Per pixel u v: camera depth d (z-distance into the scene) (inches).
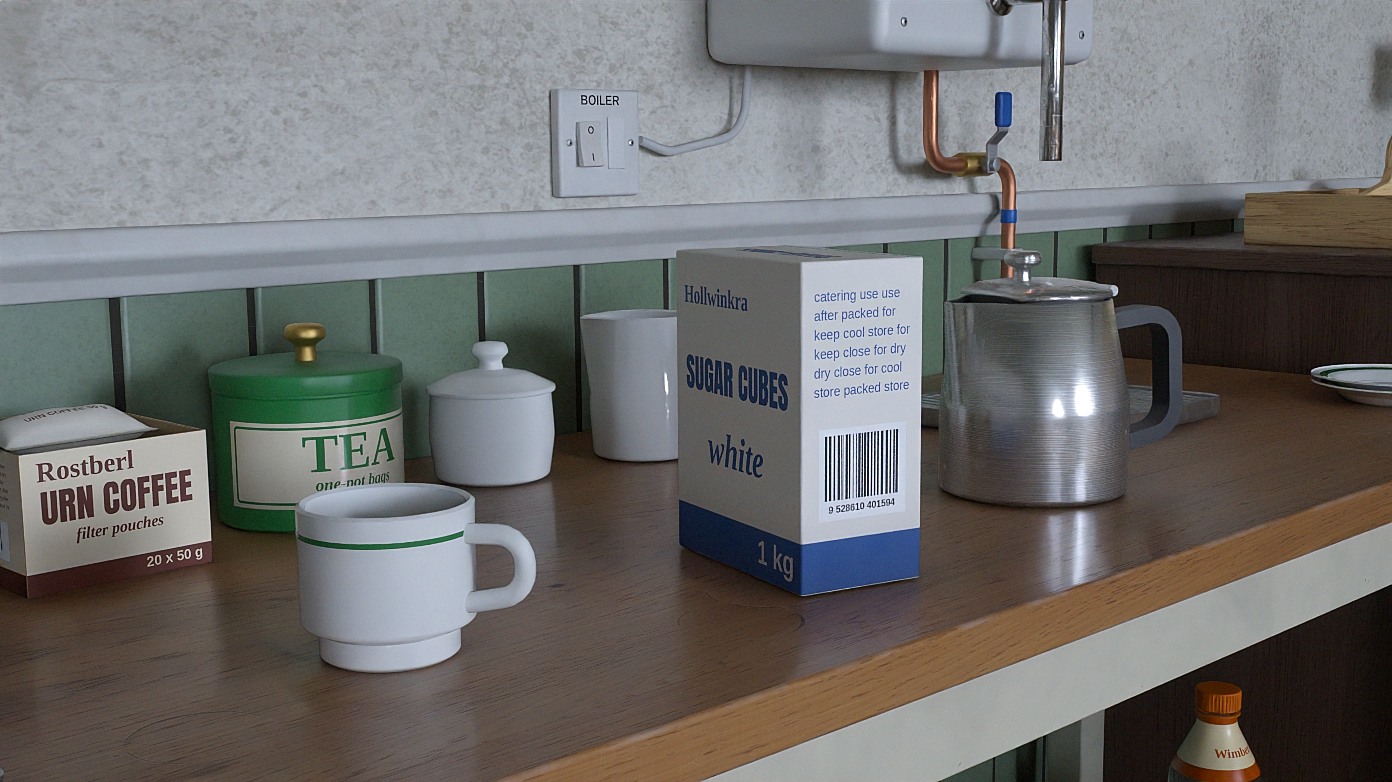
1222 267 67.54
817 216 59.11
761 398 33.55
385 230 46.64
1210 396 54.81
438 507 30.42
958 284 66.68
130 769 24.05
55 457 33.53
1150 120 76.00
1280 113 84.54
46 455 33.39
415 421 48.95
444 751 24.66
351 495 30.32
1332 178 89.31
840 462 32.88
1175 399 44.28
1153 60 75.67
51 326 41.12
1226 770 56.28
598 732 25.41
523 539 28.47
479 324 50.31
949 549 36.80
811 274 31.99
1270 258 65.98
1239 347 67.79
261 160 44.91
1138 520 39.49
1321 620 66.49
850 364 32.71
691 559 36.12
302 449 38.56
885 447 33.38
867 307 32.74
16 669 28.80
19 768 24.13
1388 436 50.54
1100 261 71.66
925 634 30.38
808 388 32.29
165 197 43.10
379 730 25.58
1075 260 72.44
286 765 24.15
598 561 36.02
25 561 33.34
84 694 27.43
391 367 39.91
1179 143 77.97
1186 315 69.38
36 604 32.97
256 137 44.74
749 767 29.50
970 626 31.11
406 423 48.74
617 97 52.87
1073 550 36.60
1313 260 64.70
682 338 36.29
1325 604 45.30
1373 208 66.13
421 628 28.11
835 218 59.79
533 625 31.19
